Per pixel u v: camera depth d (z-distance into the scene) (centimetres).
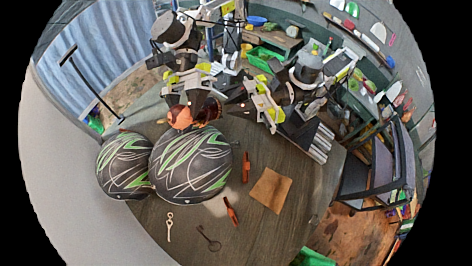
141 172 33.9
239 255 35.3
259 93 27.8
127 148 32.7
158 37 18.5
